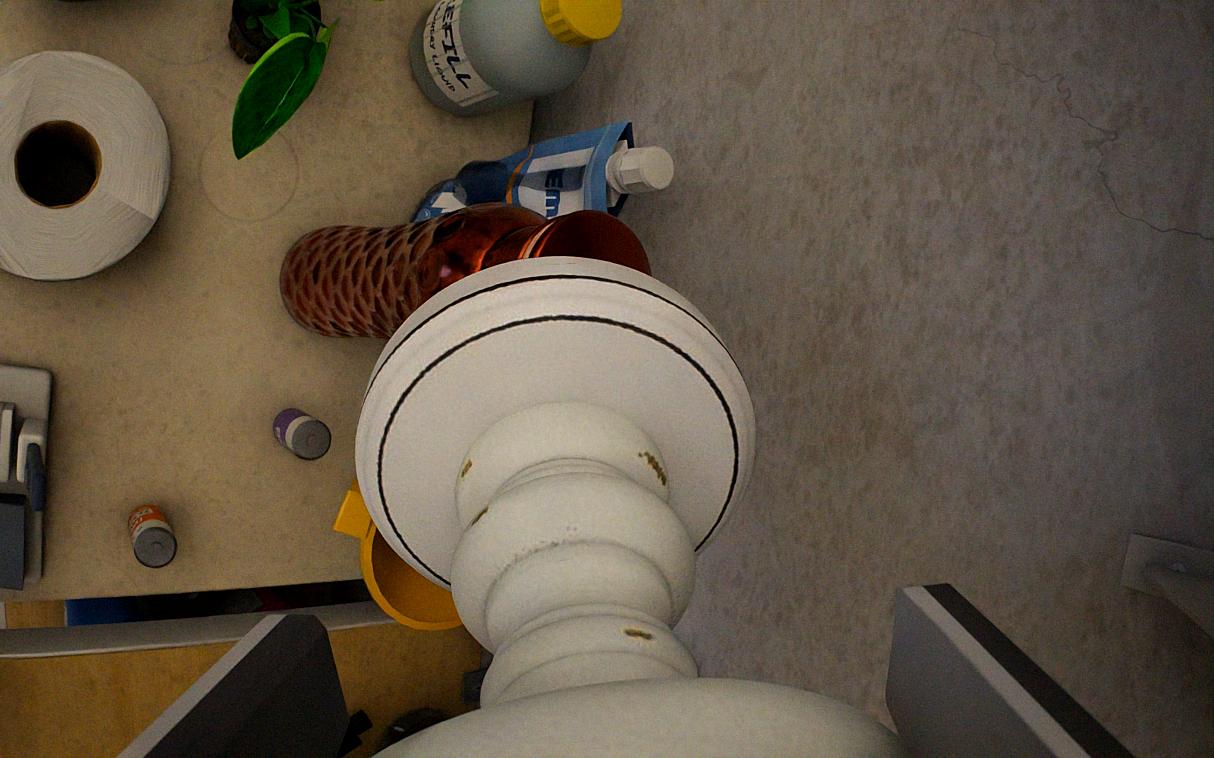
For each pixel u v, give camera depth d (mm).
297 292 430
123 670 394
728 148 421
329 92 455
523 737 77
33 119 275
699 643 428
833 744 80
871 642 339
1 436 329
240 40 383
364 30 462
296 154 450
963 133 308
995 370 298
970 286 307
